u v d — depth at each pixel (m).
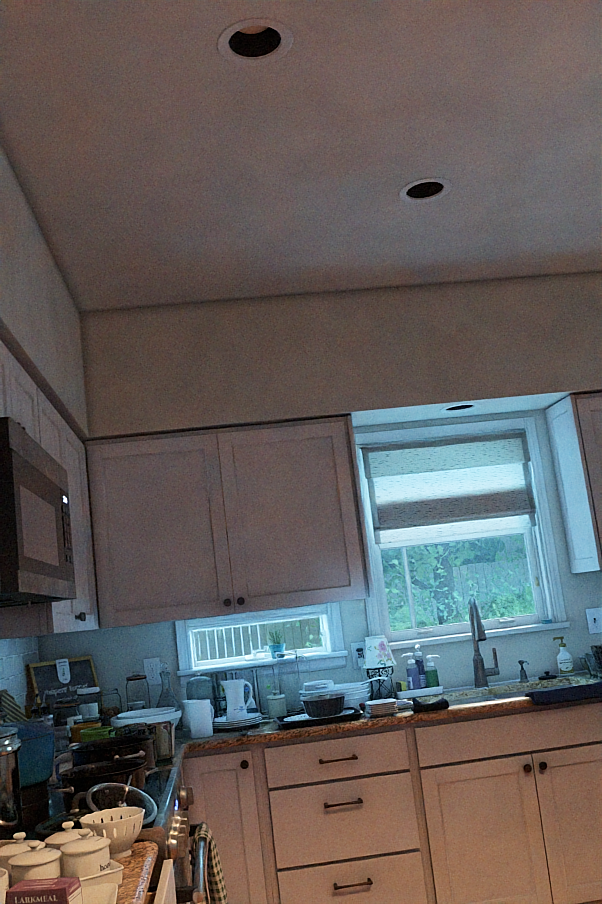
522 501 4.157
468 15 2.133
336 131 2.603
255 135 2.573
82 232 3.066
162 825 1.869
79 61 2.136
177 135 2.523
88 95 2.279
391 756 3.334
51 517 2.436
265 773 3.302
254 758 3.309
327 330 3.914
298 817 3.265
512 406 4.145
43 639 3.904
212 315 3.880
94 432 3.742
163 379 3.810
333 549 3.770
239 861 3.226
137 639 3.940
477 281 4.019
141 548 3.700
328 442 3.852
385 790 3.310
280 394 3.843
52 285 3.144
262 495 3.785
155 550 3.704
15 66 2.123
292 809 3.268
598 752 3.404
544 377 3.964
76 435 3.679
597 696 3.380
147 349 3.827
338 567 3.758
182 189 2.846
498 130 2.702
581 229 3.557
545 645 4.095
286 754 3.302
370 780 3.312
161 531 3.720
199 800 3.245
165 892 1.604
